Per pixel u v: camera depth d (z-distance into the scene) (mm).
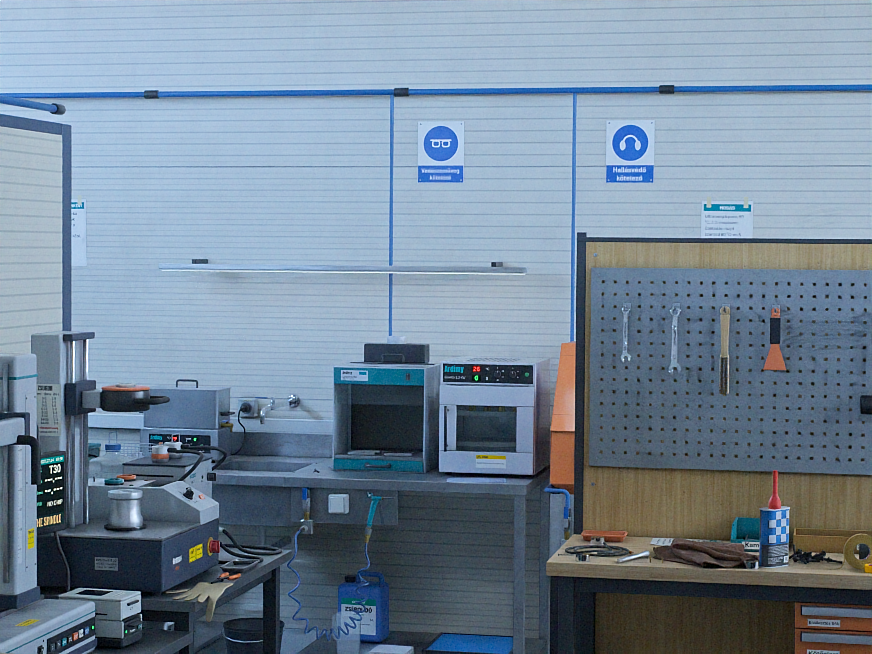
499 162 8073
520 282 8074
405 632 8088
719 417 5932
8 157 5975
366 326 8225
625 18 7936
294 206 8272
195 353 8394
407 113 8149
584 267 6022
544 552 7954
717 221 7886
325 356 8268
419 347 7890
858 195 7762
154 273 8420
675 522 5992
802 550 5740
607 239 6001
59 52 8476
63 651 4822
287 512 7666
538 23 8014
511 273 7922
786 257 5887
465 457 7556
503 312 8094
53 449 5575
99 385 8496
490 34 8060
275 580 6262
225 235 8344
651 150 7932
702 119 7884
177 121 8370
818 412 5867
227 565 5944
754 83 7833
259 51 8278
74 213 8488
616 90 7886
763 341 5894
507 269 7921
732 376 5918
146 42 8386
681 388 5953
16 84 8525
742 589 5451
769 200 7840
